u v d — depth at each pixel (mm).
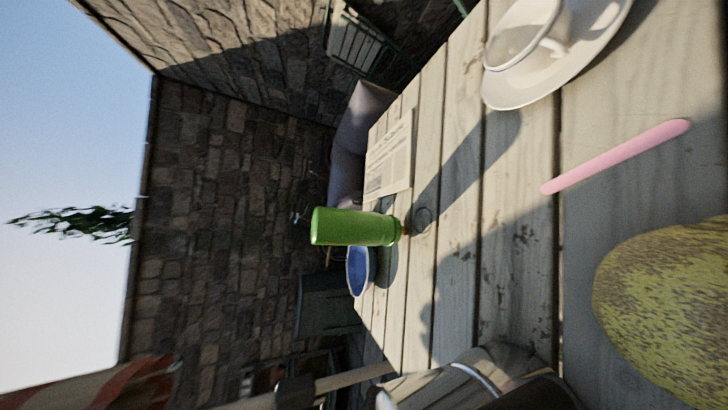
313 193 2574
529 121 199
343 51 1280
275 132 2356
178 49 1515
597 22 154
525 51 162
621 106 142
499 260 213
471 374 151
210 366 2164
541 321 172
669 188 120
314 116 2394
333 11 1097
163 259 1964
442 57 345
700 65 115
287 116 2407
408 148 409
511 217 206
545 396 87
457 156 286
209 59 1588
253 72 1694
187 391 2083
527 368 156
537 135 191
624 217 135
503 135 224
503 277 207
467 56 289
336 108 2133
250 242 2282
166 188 1947
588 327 145
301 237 2531
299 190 2505
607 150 146
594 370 140
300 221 2515
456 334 255
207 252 2107
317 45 1335
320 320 2055
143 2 1158
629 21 143
